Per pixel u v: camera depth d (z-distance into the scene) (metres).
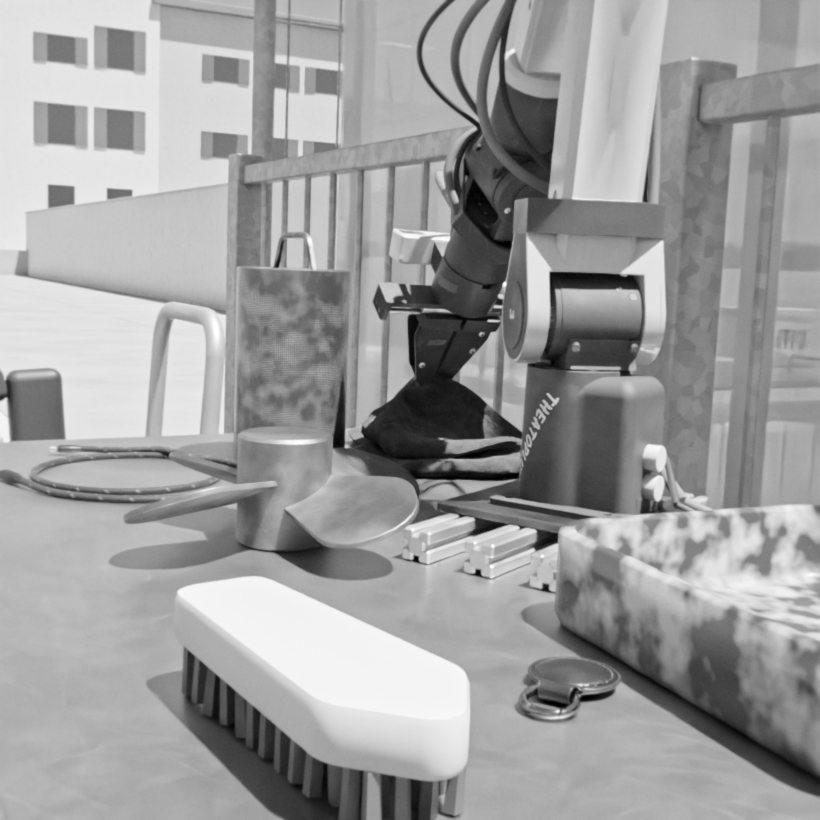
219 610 0.428
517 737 0.427
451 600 0.598
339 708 0.344
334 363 0.957
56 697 0.448
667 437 0.915
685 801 0.381
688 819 0.368
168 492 0.836
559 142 0.688
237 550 0.683
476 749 0.415
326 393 0.954
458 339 0.981
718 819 0.369
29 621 0.538
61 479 0.874
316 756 0.350
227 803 0.367
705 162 0.895
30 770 0.385
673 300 0.901
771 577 0.631
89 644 0.510
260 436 0.684
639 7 0.649
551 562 0.617
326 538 0.632
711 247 0.910
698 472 0.935
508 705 0.458
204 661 0.427
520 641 0.537
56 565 0.636
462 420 1.029
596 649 0.530
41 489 0.815
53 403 1.244
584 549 0.534
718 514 0.613
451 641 0.533
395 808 0.350
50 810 0.358
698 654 0.456
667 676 0.475
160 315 1.593
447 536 0.680
